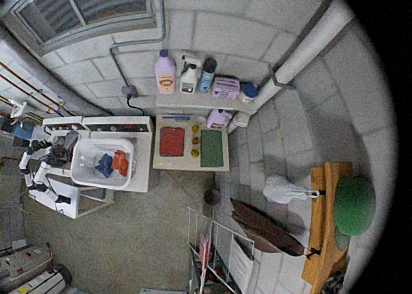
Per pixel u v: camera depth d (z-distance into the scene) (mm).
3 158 1478
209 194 1908
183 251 1705
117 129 1157
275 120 699
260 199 808
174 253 1700
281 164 638
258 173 871
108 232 1791
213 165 1113
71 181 2004
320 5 155
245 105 700
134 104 1096
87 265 1620
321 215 320
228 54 545
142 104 1095
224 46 503
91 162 1154
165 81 608
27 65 414
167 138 1177
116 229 1805
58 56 506
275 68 560
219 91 661
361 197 129
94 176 1079
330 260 162
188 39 490
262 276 565
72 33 438
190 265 1543
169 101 715
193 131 1151
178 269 1626
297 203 481
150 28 440
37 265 1201
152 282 1566
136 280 1574
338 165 233
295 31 319
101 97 972
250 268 643
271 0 242
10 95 710
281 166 637
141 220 1840
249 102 700
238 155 1229
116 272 1607
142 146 1178
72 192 1045
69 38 459
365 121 171
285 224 530
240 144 1195
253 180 930
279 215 593
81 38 461
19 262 925
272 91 588
